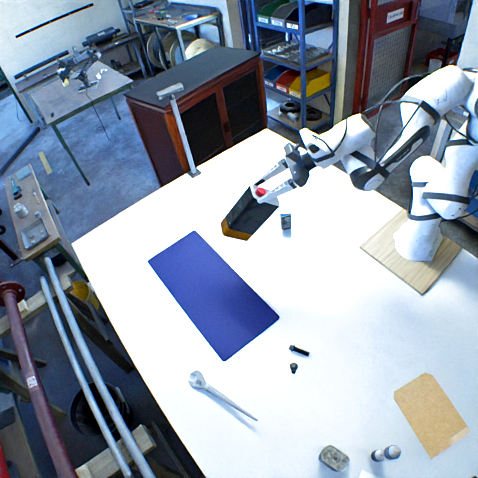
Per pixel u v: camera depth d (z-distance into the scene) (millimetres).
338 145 828
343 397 960
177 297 1276
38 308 1415
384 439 860
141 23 3861
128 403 1775
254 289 1254
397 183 2568
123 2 4204
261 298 1223
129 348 1167
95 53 2594
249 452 898
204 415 986
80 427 1511
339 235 1357
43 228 1991
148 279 1354
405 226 1192
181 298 1271
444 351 988
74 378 1907
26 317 1397
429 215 1046
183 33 3988
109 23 4283
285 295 1219
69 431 1696
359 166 863
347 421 912
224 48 2451
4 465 928
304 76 2512
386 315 1106
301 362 1052
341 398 959
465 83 701
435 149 2364
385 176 854
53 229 1974
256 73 2378
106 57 4578
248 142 1863
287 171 1655
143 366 1116
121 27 4425
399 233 1238
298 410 957
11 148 4056
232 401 978
